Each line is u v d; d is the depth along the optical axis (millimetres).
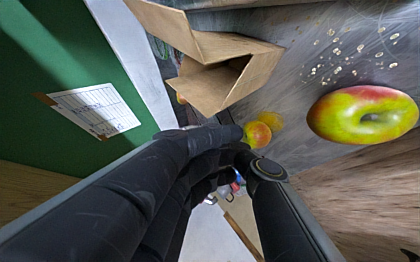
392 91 87
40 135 289
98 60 285
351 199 933
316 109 122
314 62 137
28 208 253
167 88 453
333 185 988
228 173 115
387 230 851
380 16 93
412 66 94
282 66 165
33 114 261
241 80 113
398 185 677
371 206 848
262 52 108
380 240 930
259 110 239
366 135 97
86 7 230
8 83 218
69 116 306
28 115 257
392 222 800
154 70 346
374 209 843
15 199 244
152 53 316
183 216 72
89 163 422
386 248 927
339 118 103
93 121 353
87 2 200
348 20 105
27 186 275
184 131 70
